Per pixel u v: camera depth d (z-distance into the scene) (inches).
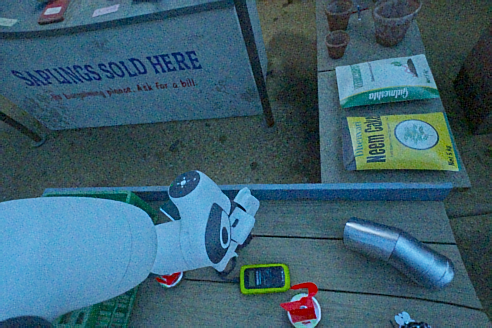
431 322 25.12
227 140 80.17
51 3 68.78
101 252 10.51
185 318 29.69
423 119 43.99
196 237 20.07
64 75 77.03
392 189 28.87
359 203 31.71
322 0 71.64
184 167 78.72
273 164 72.25
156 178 78.96
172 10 56.77
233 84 73.11
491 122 60.47
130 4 61.81
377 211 30.82
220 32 61.06
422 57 51.78
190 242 20.11
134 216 12.89
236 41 62.48
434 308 25.53
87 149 91.54
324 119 52.42
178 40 63.85
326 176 46.33
